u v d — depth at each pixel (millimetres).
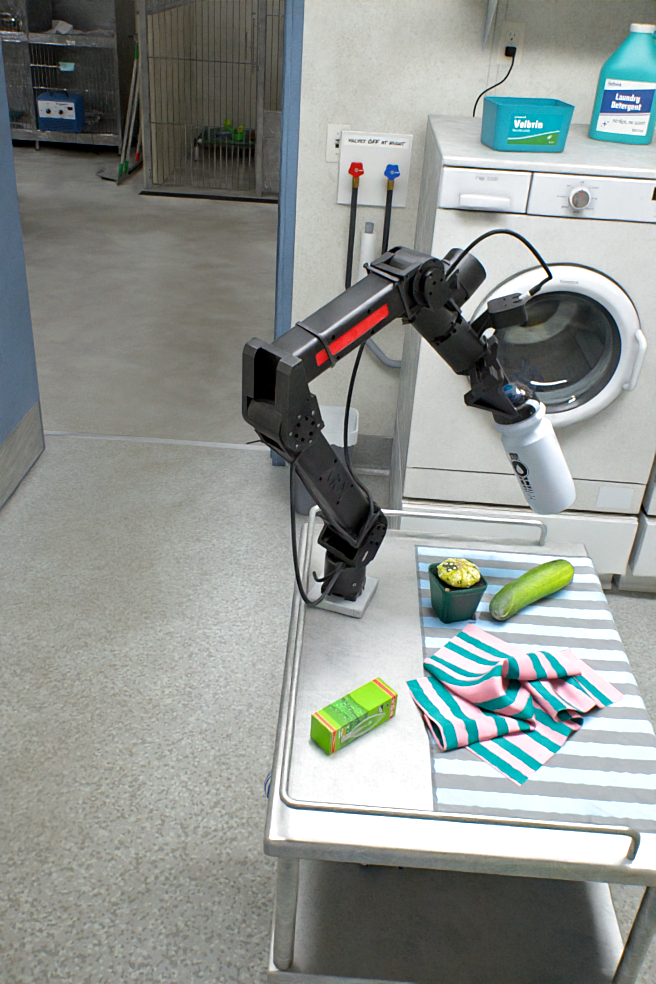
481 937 1164
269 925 1818
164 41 6960
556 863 972
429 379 2466
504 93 2745
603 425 2508
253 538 2994
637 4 2609
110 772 2128
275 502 3194
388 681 1198
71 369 4071
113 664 2443
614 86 2407
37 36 7561
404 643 1265
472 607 1296
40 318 4584
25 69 7664
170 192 6986
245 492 3242
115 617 2611
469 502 2684
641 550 2682
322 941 1148
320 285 3072
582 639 1292
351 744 1099
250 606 2687
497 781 1061
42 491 3175
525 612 1338
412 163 2859
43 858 1922
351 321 1080
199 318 4703
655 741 1130
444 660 1232
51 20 8110
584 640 1290
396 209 2933
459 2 2630
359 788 1042
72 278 5138
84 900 1843
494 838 993
